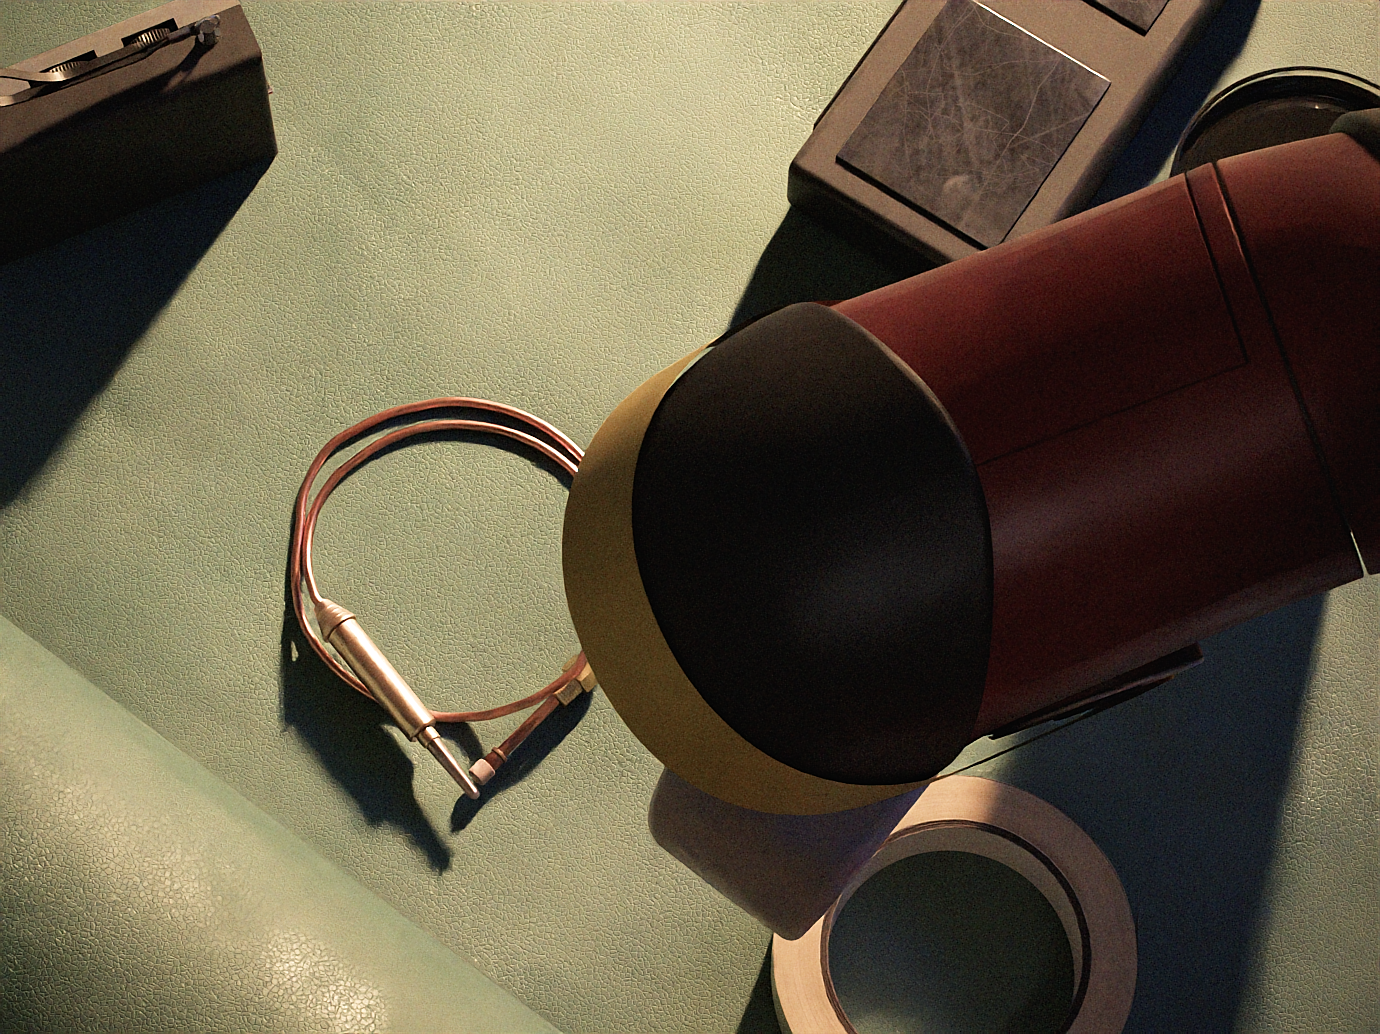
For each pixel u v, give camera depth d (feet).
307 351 4.022
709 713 2.362
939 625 2.313
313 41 4.152
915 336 2.352
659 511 2.345
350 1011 3.494
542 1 4.170
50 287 4.048
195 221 4.075
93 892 3.504
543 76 4.138
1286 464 2.293
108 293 4.045
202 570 3.936
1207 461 2.294
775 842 2.976
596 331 4.032
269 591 3.928
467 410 3.999
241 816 3.668
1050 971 3.790
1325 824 3.844
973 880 3.822
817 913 2.982
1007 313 2.341
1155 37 4.039
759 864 2.984
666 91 4.132
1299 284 2.280
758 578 2.309
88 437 3.987
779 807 2.452
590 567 2.402
